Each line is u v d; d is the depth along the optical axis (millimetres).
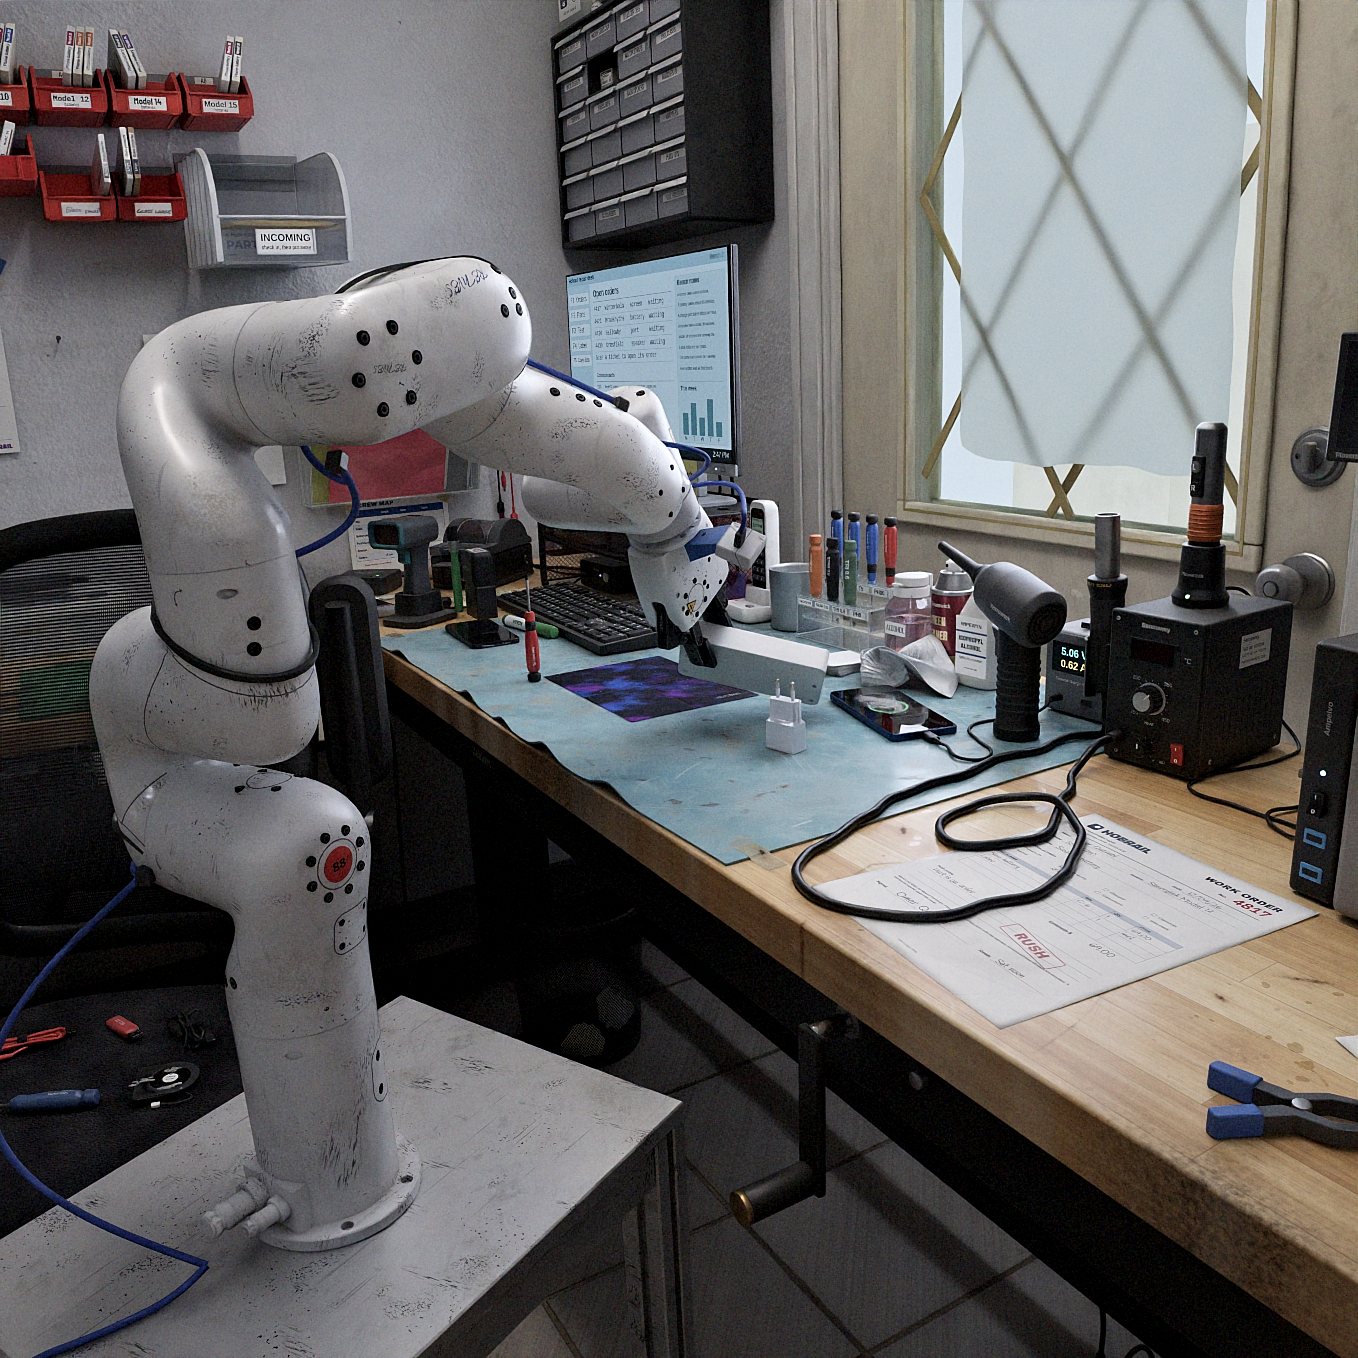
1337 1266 466
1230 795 978
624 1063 1998
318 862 689
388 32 2039
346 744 1313
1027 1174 661
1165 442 1388
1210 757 1015
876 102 1721
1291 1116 545
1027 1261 1510
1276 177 1195
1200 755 1005
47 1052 1206
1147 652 1020
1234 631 996
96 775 1472
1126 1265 602
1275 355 1240
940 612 1362
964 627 1309
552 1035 1964
